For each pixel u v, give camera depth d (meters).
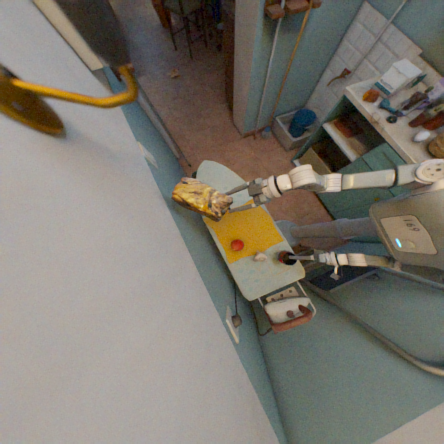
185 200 0.389
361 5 0.981
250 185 0.366
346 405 0.372
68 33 0.324
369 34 1.012
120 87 0.678
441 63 0.830
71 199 0.139
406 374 0.385
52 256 0.102
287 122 1.834
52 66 0.227
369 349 0.476
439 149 0.743
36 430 0.064
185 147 1.825
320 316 0.693
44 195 0.118
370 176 0.366
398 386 0.369
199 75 2.087
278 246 0.704
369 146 1.101
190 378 0.164
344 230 0.767
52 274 0.097
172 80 2.064
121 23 2.318
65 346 0.086
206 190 0.396
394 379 0.384
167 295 0.203
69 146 0.173
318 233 0.996
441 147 0.734
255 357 0.467
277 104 1.546
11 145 0.114
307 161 1.597
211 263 0.571
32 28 0.230
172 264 0.264
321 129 1.261
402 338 0.470
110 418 0.088
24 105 0.130
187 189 0.392
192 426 0.136
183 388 0.148
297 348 0.578
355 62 1.146
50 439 0.066
